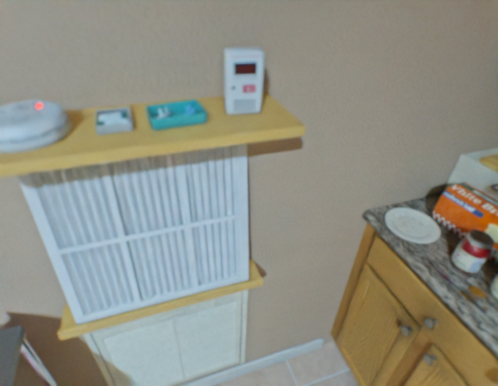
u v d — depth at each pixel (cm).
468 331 80.2
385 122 90.5
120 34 57.5
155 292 90.3
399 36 76.2
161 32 59.4
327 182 96.8
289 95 75.7
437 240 98.7
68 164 47.6
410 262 92.9
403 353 104.5
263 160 84.2
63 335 82.9
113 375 115.9
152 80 63.8
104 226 75.6
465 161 108.7
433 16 76.1
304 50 70.5
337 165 94.1
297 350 154.6
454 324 83.2
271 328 136.6
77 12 53.7
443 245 96.9
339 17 68.8
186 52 62.8
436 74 86.6
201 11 59.6
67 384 112.0
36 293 84.8
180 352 122.2
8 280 79.6
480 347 77.1
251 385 147.0
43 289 84.8
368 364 127.2
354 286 129.7
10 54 54.0
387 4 70.7
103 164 67.9
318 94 78.1
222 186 80.6
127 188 73.2
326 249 116.6
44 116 49.0
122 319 86.8
